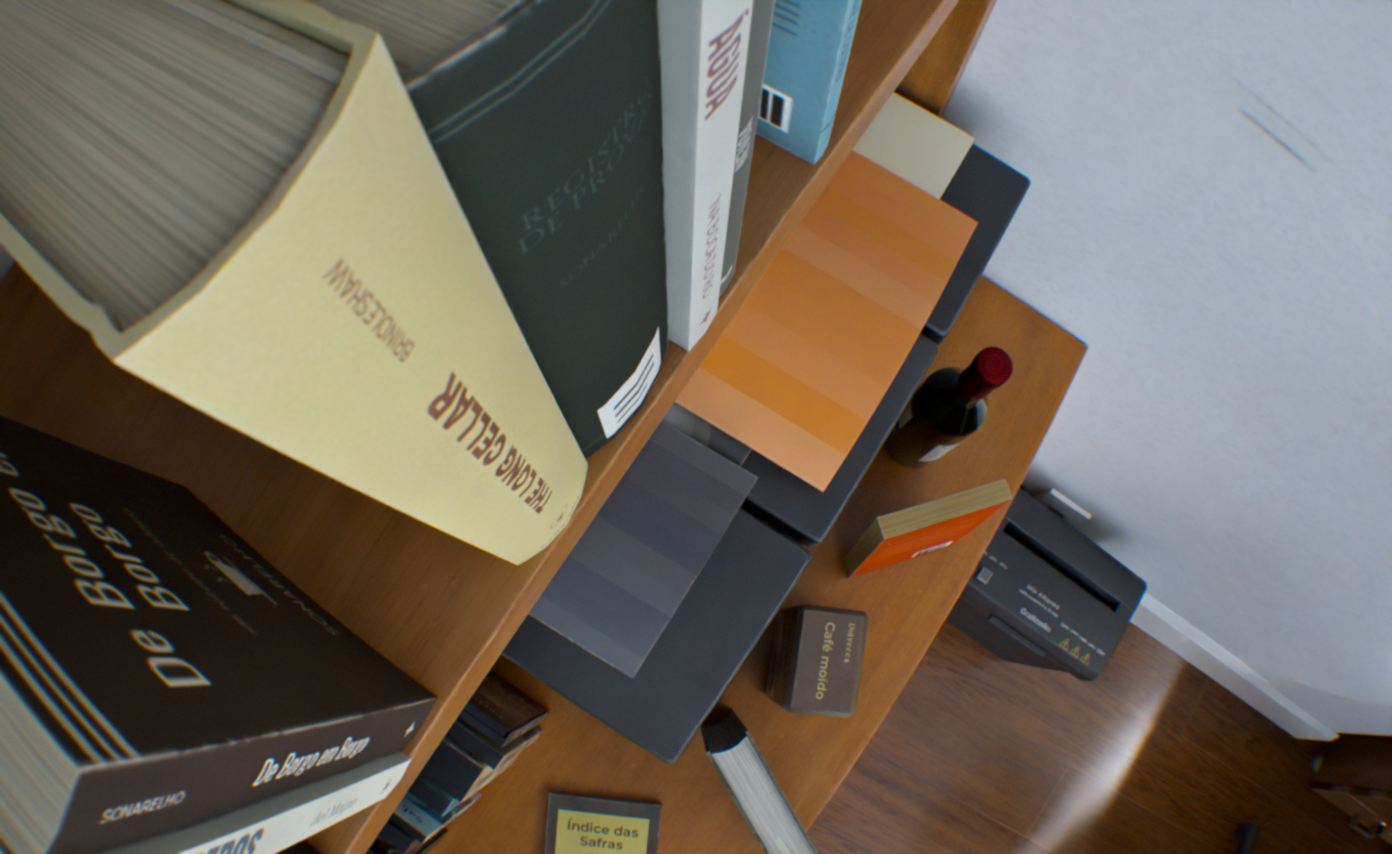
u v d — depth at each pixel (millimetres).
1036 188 698
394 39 93
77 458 207
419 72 88
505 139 111
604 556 519
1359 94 372
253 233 70
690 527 530
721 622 545
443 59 89
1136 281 713
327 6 95
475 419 153
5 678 88
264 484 290
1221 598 1171
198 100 77
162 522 224
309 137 76
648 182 172
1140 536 1187
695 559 522
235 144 76
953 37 544
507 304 155
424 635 279
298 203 73
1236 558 1028
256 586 241
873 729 771
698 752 766
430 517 176
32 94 79
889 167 606
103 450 292
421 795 577
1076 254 742
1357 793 1185
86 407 296
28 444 180
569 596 519
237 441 293
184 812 124
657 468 545
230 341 79
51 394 298
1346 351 571
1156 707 1464
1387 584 786
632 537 523
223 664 164
